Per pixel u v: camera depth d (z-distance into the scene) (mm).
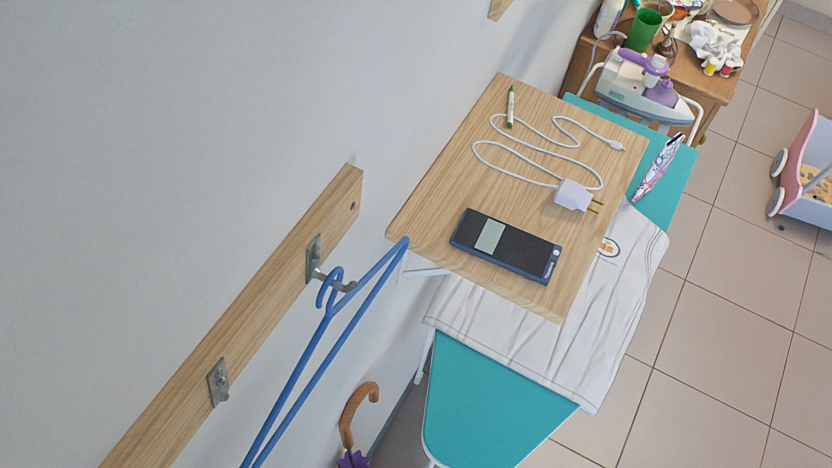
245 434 891
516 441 1399
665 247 1708
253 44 488
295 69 561
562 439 2332
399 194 1040
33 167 354
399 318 1528
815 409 2510
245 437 897
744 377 2544
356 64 669
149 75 403
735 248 2860
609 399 2431
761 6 2302
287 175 642
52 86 341
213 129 491
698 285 2738
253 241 640
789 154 3039
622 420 2395
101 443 554
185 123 457
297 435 1157
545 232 1093
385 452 2235
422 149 1041
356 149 778
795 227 2963
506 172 1145
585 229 1106
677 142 1638
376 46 693
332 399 1279
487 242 1056
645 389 2469
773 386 2540
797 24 3735
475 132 1188
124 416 568
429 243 1054
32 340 417
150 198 460
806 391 2545
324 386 1172
